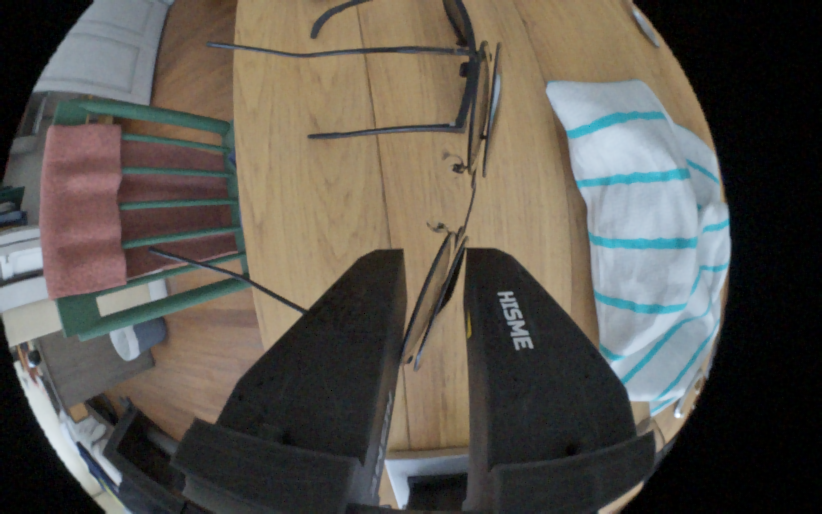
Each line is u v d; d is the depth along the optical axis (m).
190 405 1.463
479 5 0.198
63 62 0.566
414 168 0.236
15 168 0.679
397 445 0.271
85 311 0.295
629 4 0.119
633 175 0.133
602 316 0.174
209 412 1.412
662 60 0.130
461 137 0.222
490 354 0.058
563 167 0.202
